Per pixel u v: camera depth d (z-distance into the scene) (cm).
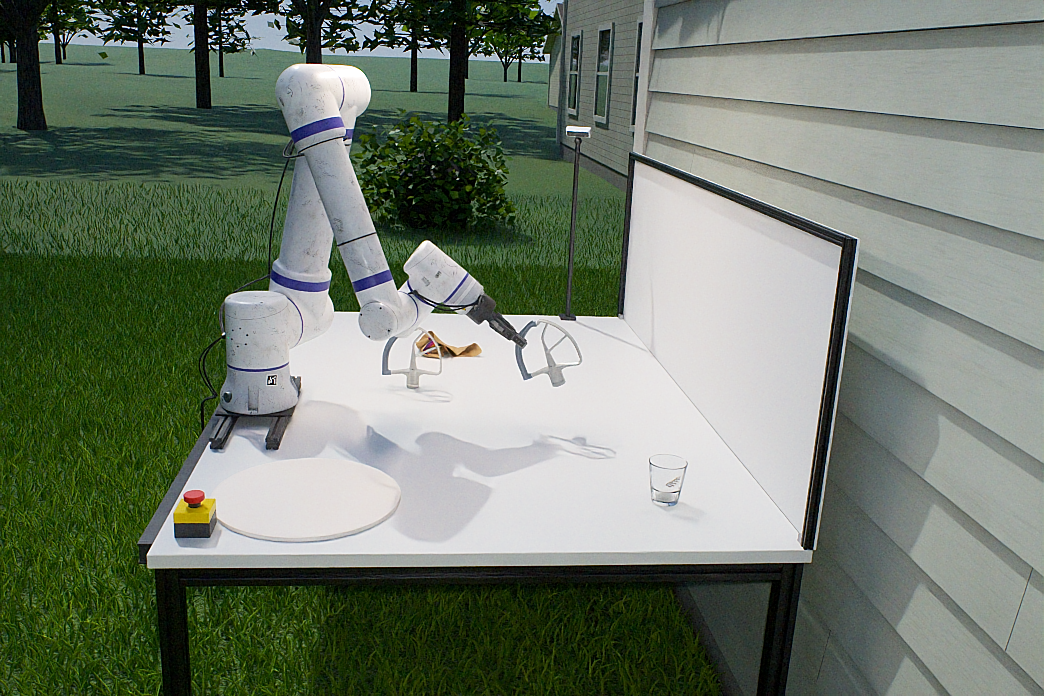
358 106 243.0
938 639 162.7
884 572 182.1
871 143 190.2
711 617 284.3
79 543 329.6
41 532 341.4
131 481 377.4
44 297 666.6
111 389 495.5
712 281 261.6
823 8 212.5
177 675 187.9
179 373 511.3
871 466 188.4
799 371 201.6
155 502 368.8
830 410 184.9
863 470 191.3
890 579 179.7
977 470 152.6
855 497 193.1
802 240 201.1
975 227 155.3
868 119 192.6
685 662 286.0
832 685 202.7
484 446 239.0
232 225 992.7
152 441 432.0
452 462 228.3
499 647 288.0
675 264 298.9
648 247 333.8
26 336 559.6
